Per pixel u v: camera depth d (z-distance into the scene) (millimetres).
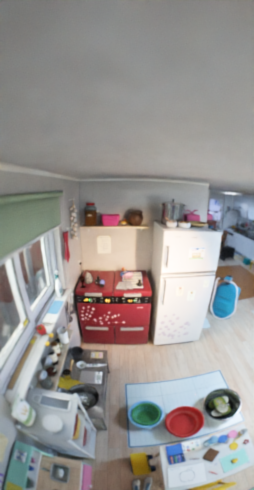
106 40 109
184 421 1146
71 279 2145
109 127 430
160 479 474
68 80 187
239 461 347
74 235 2139
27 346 1011
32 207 1116
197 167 1097
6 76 132
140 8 60
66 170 1353
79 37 98
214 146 544
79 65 153
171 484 301
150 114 339
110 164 1147
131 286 2226
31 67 132
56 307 1537
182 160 901
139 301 2161
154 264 2525
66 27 78
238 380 1545
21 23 51
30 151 598
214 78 167
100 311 2181
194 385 1624
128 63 157
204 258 2030
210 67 143
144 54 137
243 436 573
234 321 2746
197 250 2000
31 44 89
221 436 624
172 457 552
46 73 156
